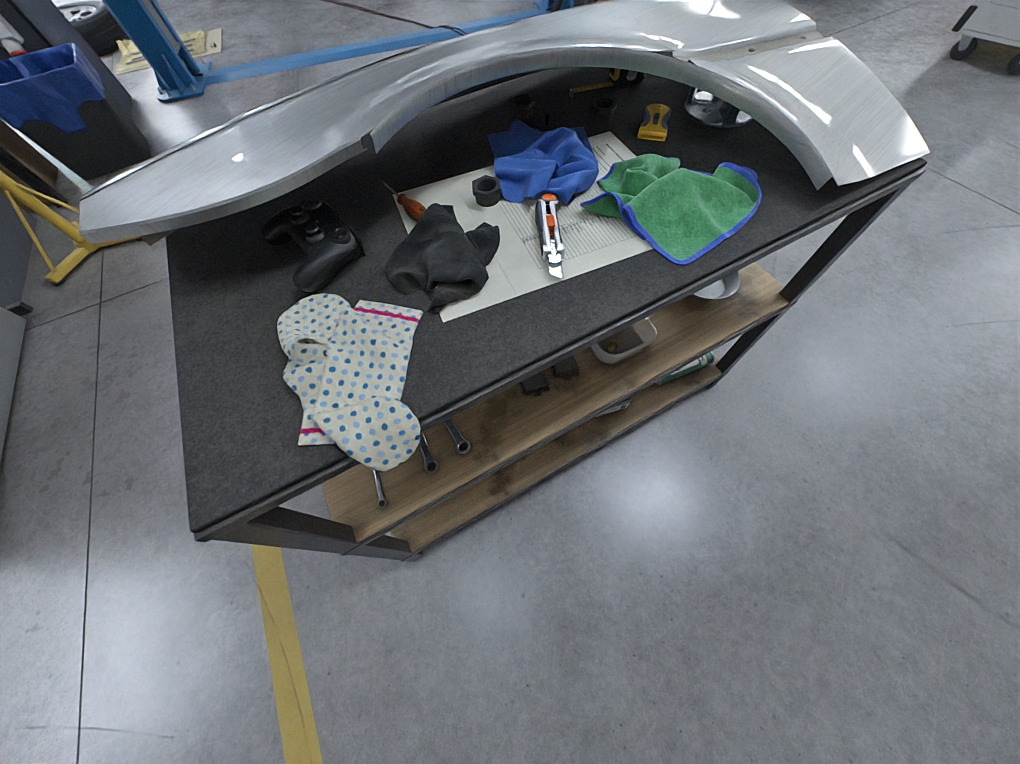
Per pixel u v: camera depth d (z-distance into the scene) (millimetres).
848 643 916
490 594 1009
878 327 1366
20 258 1769
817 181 526
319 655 961
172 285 539
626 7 628
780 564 1008
